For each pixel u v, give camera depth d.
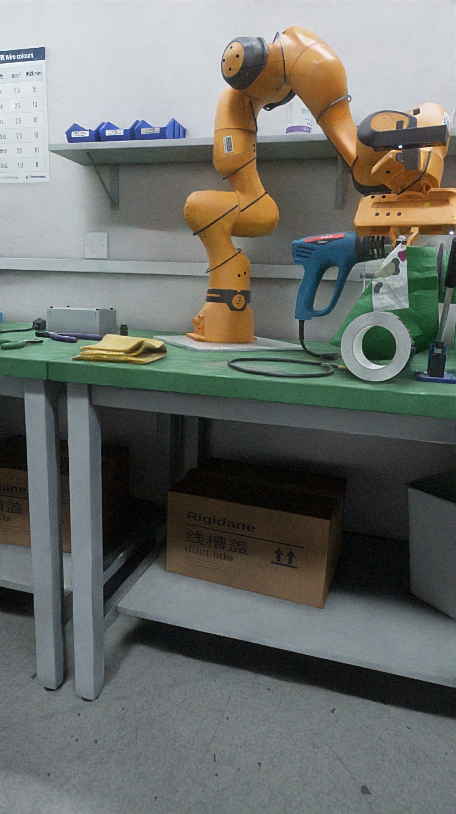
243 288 1.383
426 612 1.308
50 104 1.770
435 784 1.046
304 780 1.043
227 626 1.223
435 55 1.435
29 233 1.891
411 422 0.890
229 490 1.411
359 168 1.105
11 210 1.892
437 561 1.294
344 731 1.163
